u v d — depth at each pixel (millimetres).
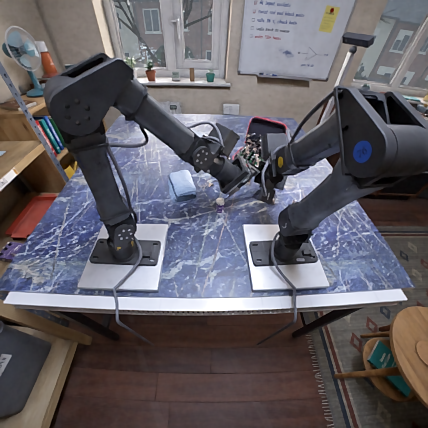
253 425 859
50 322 775
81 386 935
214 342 1111
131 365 1015
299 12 1237
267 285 472
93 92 230
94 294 457
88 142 273
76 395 908
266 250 529
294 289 452
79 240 561
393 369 701
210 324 1180
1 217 1069
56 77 243
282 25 1296
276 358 1057
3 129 956
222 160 509
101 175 322
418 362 624
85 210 643
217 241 576
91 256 499
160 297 463
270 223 628
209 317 1208
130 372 993
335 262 535
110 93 243
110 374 980
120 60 227
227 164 514
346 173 257
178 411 890
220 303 458
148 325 1162
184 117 1192
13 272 482
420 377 594
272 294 472
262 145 537
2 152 858
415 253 1548
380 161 195
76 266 504
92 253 505
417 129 197
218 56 1612
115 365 1010
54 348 888
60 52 1410
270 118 1229
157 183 748
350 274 509
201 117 1197
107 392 926
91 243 556
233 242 575
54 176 1203
